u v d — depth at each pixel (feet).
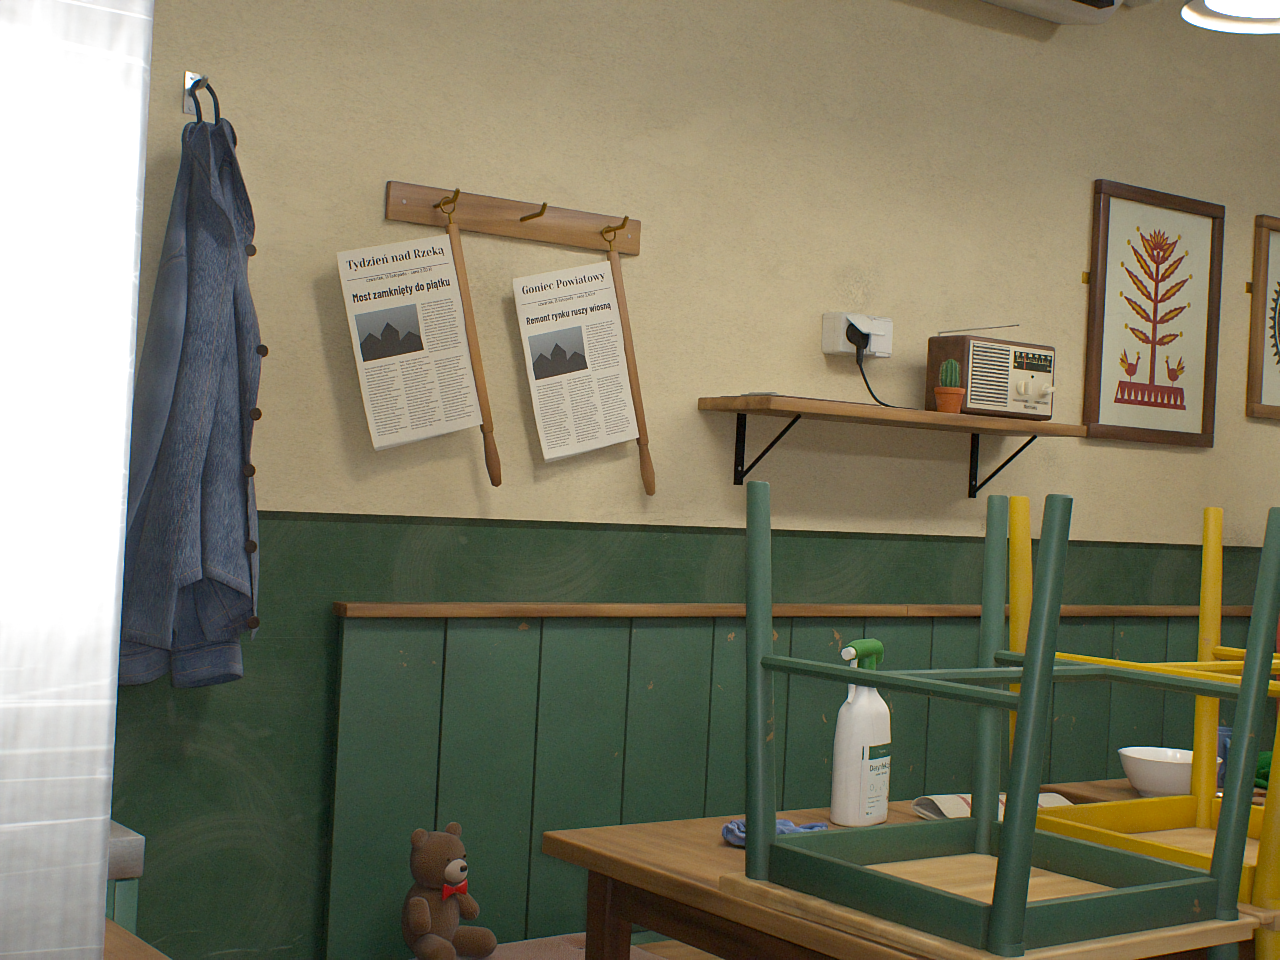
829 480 10.839
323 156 8.801
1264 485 13.442
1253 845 7.617
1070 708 11.993
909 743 11.106
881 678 5.985
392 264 8.824
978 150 11.529
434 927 8.584
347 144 8.876
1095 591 12.324
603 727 9.723
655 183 10.006
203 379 7.927
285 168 8.684
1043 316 11.937
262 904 8.713
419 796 9.057
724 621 10.205
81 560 0.743
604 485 9.853
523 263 9.504
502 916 9.370
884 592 11.136
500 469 9.228
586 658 9.644
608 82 9.799
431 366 8.983
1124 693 12.323
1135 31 12.421
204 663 8.159
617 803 9.792
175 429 7.883
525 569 9.562
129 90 0.750
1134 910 5.918
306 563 8.804
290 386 8.729
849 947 5.937
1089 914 5.783
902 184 11.136
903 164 11.136
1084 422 12.176
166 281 7.962
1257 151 13.283
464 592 9.342
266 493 8.669
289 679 8.766
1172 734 12.647
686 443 10.183
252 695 8.653
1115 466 12.415
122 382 0.751
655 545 10.072
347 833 8.822
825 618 10.664
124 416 0.753
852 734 7.910
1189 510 12.915
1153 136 12.566
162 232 8.327
